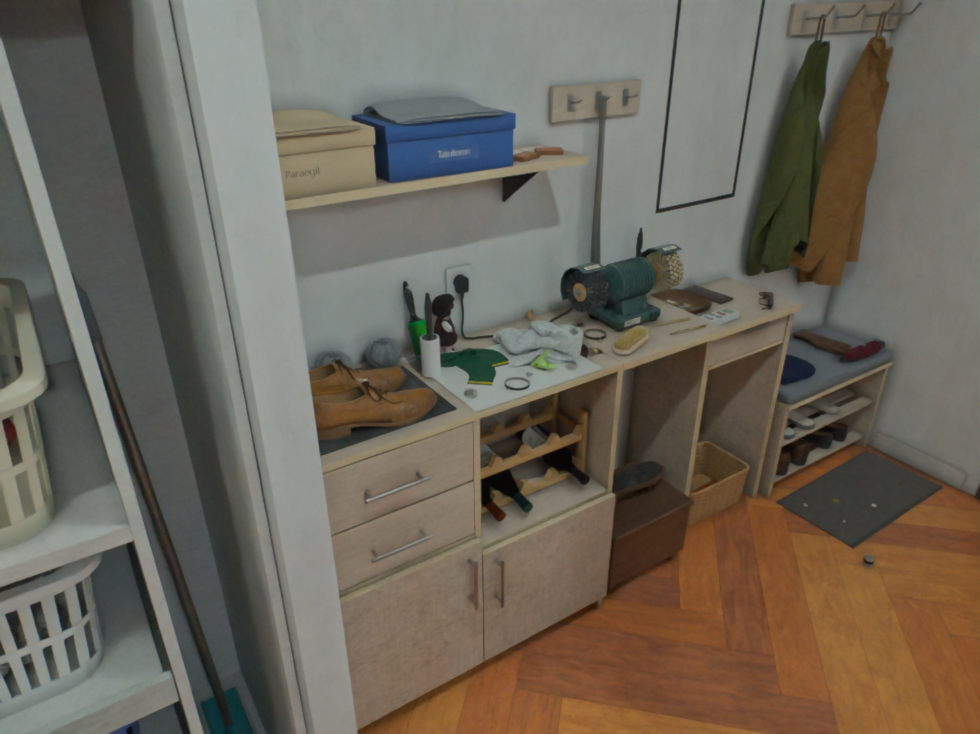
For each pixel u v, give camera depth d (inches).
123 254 59.16
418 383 71.59
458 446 66.98
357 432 63.66
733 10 85.71
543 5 71.74
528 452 78.57
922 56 101.10
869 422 120.43
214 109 33.01
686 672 82.44
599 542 84.28
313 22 60.63
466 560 72.62
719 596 92.72
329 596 48.44
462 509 70.56
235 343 40.47
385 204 70.68
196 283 41.48
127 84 43.51
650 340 80.37
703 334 81.66
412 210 72.57
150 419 65.75
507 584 77.81
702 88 87.85
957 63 97.76
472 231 77.52
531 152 70.91
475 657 79.72
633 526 89.29
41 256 56.05
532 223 81.57
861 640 86.37
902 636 86.88
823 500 109.70
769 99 95.19
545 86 75.50
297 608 47.30
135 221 57.60
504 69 72.11
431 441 64.91
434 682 77.43
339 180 59.08
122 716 45.56
